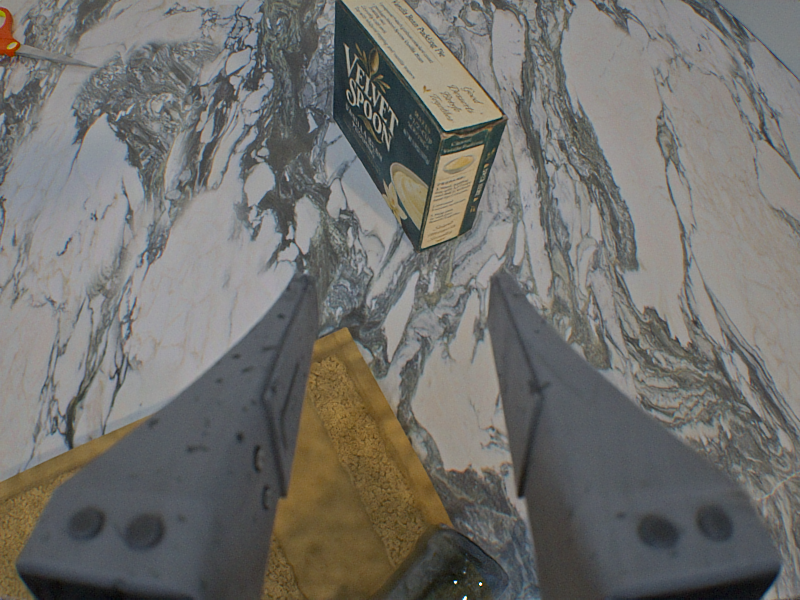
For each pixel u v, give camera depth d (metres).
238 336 0.280
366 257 0.304
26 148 0.327
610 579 0.052
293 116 0.347
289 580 0.227
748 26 0.454
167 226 0.305
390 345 0.283
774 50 0.439
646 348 0.291
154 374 0.267
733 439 0.271
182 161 0.326
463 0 0.418
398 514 0.243
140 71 0.362
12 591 0.209
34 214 0.304
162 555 0.054
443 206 0.275
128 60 0.367
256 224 0.309
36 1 0.406
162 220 0.307
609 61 0.398
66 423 0.252
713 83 0.404
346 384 0.268
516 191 0.331
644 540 0.055
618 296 0.304
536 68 0.385
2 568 0.213
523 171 0.339
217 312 0.284
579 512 0.062
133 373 0.267
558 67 0.388
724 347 0.295
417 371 0.278
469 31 0.398
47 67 0.364
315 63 0.371
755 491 0.258
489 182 0.333
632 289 0.307
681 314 0.302
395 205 0.307
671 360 0.289
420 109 0.237
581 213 0.328
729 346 0.296
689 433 0.271
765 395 0.283
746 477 0.261
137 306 0.283
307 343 0.115
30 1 0.406
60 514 0.057
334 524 0.239
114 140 0.332
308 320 0.116
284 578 0.227
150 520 0.057
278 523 0.238
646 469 0.065
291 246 0.304
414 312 0.292
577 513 0.063
